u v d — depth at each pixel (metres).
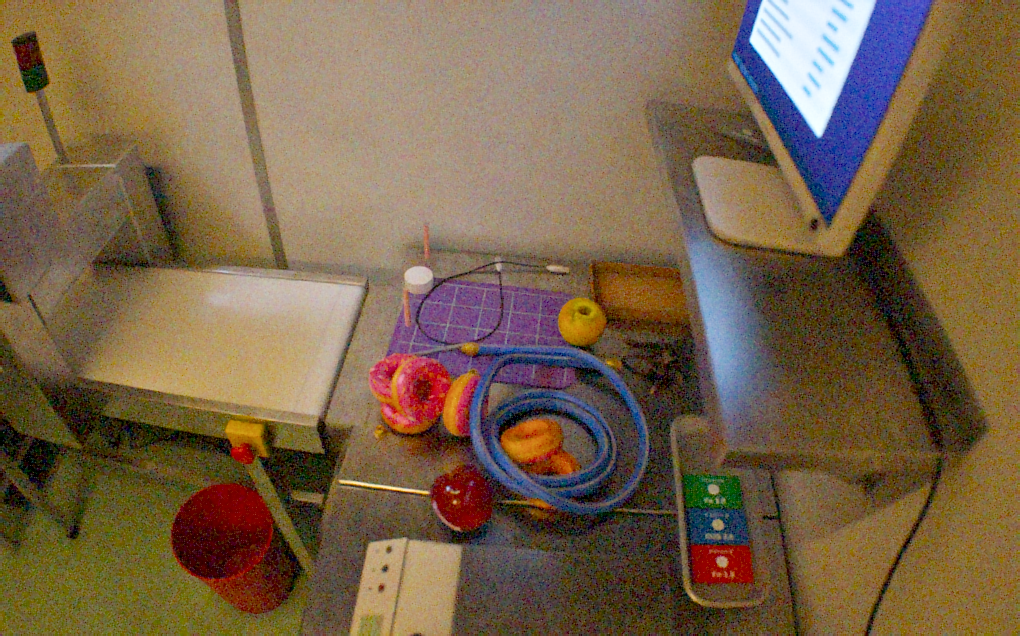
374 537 0.736
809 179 0.497
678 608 0.683
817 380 0.486
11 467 1.165
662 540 0.751
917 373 0.487
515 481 0.743
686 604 0.686
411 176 1.055
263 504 1.298
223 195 1.109
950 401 0.456
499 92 0.930
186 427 0.894
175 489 1.584
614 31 0.841
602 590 0.629
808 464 0.444
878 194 0.614
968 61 0.435
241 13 0.847
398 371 0.801
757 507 0.760
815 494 0.700
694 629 0.662
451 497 0.705
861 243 0.640
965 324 0.449
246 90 0.945
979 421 0.411
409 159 1.031
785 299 0.559
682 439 0.867
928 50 0.330
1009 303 0.391
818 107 0.486
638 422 0.872
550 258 1.162
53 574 1.327
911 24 0.339
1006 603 0.334
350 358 0.947
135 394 0.855
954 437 0.442
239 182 1.086
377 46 0.885
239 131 1.006
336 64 0.910
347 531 0.739
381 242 1.167
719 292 0.560
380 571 0.660
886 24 0.372
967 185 0.451
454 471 0.760
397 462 0.819
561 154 1.001
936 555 0.440
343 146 1.020
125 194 0.959
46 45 0.870
